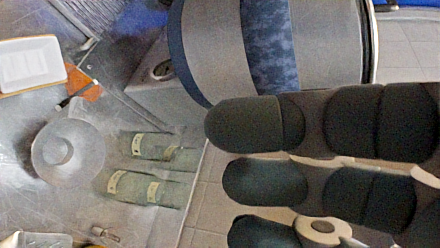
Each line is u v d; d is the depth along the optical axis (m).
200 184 0.630
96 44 0.433
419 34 0.637
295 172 0.082
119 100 0.504
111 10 0.440
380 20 0.737
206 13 0.340
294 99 0.068
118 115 0.502
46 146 0.351
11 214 0.275
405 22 0.688
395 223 0.056
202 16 0.343
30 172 0.320
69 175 0.346
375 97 0.053
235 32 0.327
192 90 0.422
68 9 0.348
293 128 0.066
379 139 0.051
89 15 0.392
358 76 0.303
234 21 0.323
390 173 0.065
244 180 0.083
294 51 0.308
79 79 0.410
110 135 0.481
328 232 0.080
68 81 0.389
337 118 0.058
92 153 0.386
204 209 0.583
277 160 0.088
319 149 0.067
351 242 0.072
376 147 0.054
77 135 0.370
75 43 0.394
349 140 0.057
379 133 0.051
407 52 0.620
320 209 0.080
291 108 0.067
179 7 0.365
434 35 0.609
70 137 0.367
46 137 0.320
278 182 0.081
